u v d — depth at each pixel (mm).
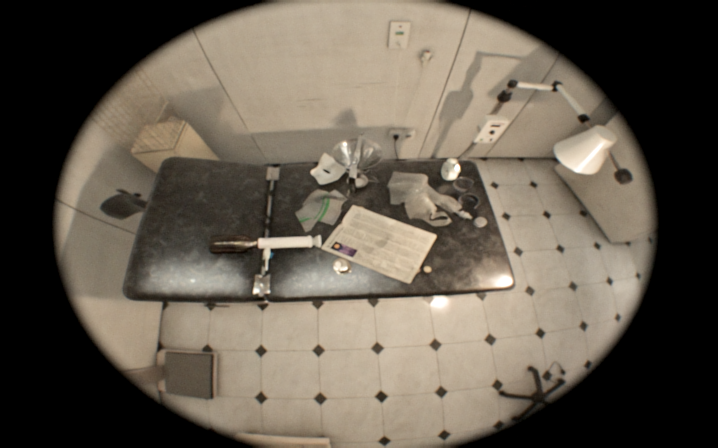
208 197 984
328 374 1361
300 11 863
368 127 1645
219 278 868
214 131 1588
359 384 1335
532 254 1670
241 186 1053
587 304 1502
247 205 1026
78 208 987
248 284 895
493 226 1005
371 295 892
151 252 829
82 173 1001
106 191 1163
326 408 1274
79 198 992
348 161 974
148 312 1387
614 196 1553
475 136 1251
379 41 1038
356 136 1732
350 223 1010
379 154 899
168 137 1234
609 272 1594
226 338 1448
